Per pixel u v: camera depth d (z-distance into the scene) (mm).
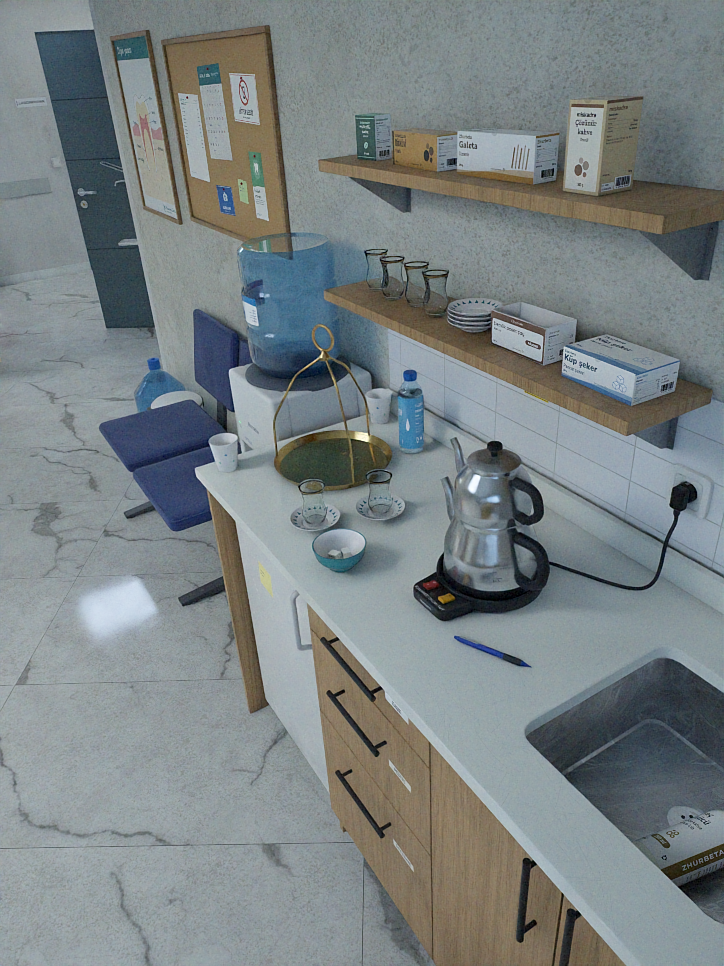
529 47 1340
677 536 1382
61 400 4684
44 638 2727
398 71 1678
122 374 5020
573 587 1405
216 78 2499
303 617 1735
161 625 2753
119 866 1934
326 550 1522
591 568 1452
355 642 1308
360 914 1791
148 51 2944
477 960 1366
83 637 2720
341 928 1765
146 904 1842
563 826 981
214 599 2868
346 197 2035
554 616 1338
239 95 2389
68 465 3909
